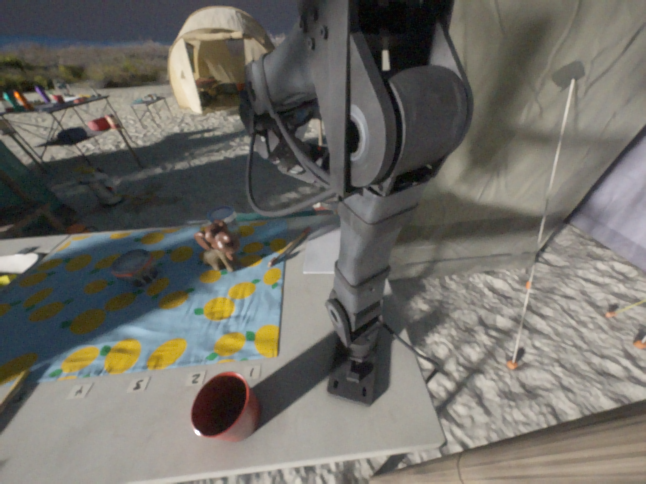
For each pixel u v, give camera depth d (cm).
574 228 188.3
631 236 155.9
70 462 31.1
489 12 67.4
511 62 74.3
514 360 112.9
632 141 152.9
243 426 28.6
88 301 51.1
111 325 46.4
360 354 37.5
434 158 15.7
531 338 120.9
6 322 47.7
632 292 140.3
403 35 14.5
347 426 33.1
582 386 103.7
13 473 30.4
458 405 99.8
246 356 40.9
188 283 54.2
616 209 162.7
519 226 132.4
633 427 8.6
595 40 71.0
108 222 217.1
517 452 14.1
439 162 16.6
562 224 192.4
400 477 40.8
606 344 117.3
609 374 107.0
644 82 85.9
